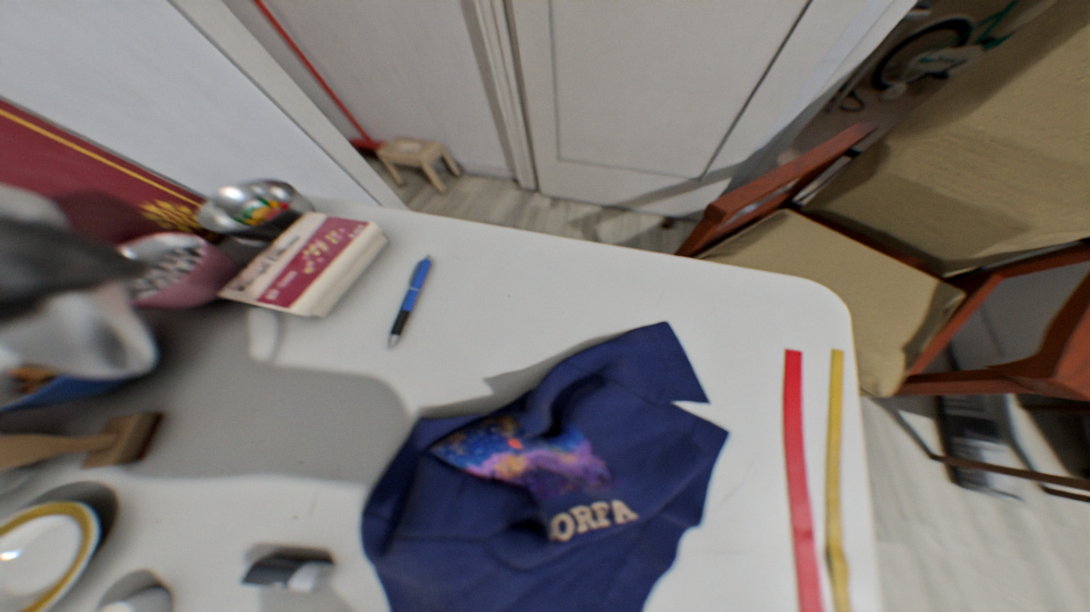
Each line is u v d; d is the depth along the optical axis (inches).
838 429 7.74
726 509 6.97
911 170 24.49
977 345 33.79
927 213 25.65
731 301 9.85
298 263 9.77
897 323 21.51
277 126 14.21
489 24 30.43
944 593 25.56
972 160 22.00
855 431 7.71
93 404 8.90
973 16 58.81
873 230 29.73
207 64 11.48
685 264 10.72
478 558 5.94
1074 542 26.92
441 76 39.80
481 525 6.21
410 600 6.20
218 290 9.75
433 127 49.09
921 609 25.12
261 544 6.98
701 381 8.54
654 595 6.26
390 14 33.89
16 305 3.16
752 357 8.84
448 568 5.87
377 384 8.87
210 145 12.33
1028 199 21.31
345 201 13.29
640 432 7.61
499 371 8.93
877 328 21.20
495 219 51.52
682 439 7.51
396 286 10.73
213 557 6.89
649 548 6.50
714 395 8.32
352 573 6.65
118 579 6.76
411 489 7.31
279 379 9.08
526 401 7.77
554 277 10.65
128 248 9.59
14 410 7.22
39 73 8.58
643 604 6.16
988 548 26.94
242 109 12.86
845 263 25.37
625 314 9.76
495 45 32.25
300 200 11.24
